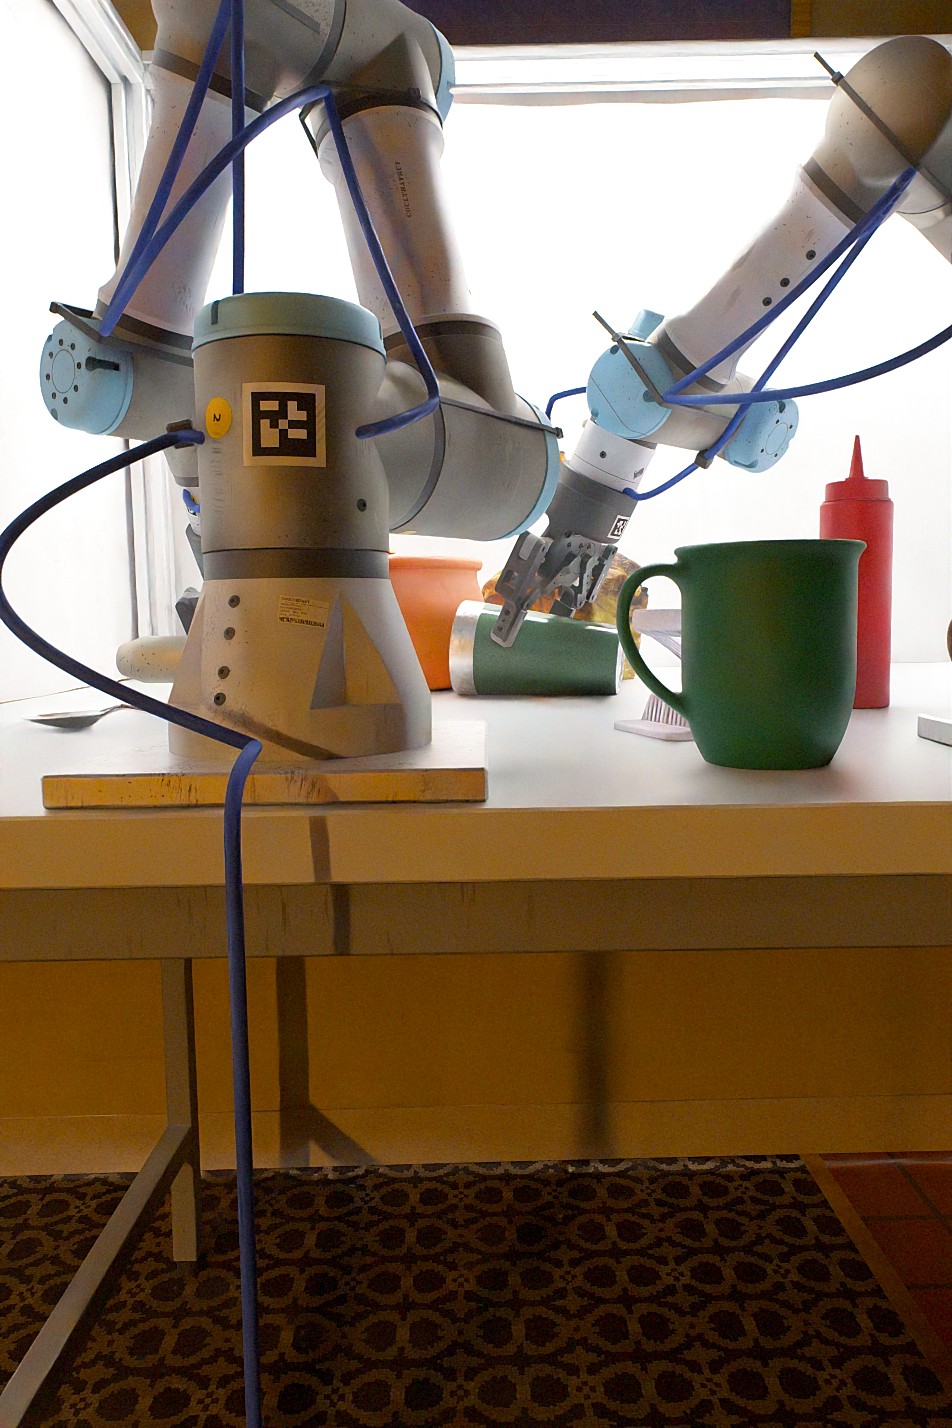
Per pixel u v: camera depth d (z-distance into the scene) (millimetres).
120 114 1276
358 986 1656
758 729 473
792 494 1358
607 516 856
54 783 413
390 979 1656
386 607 477
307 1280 1393
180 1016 1376
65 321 567
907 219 654
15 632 388
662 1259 1425
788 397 577
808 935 416
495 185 1328
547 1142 1682
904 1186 1594
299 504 450
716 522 1366
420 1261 1429
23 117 1040
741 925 416
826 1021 1677
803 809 401
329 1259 1437
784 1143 1690
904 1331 1278
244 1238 371
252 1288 374
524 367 1353
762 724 471
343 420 456
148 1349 1269
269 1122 1670
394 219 562
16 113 1021
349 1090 1672
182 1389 1202
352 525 462
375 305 567
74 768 430
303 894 415
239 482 451
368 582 471
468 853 403
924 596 1375
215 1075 1665
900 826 402
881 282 1340
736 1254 1433
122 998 1651
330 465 454
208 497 465
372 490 472
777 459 791
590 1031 1671
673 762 515
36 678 1034
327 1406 1172
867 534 750
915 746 558
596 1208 1548
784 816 401
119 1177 1658
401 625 488
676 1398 1175
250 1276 373
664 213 1334
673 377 680
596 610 1066
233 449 451
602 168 1326
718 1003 1671
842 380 552
